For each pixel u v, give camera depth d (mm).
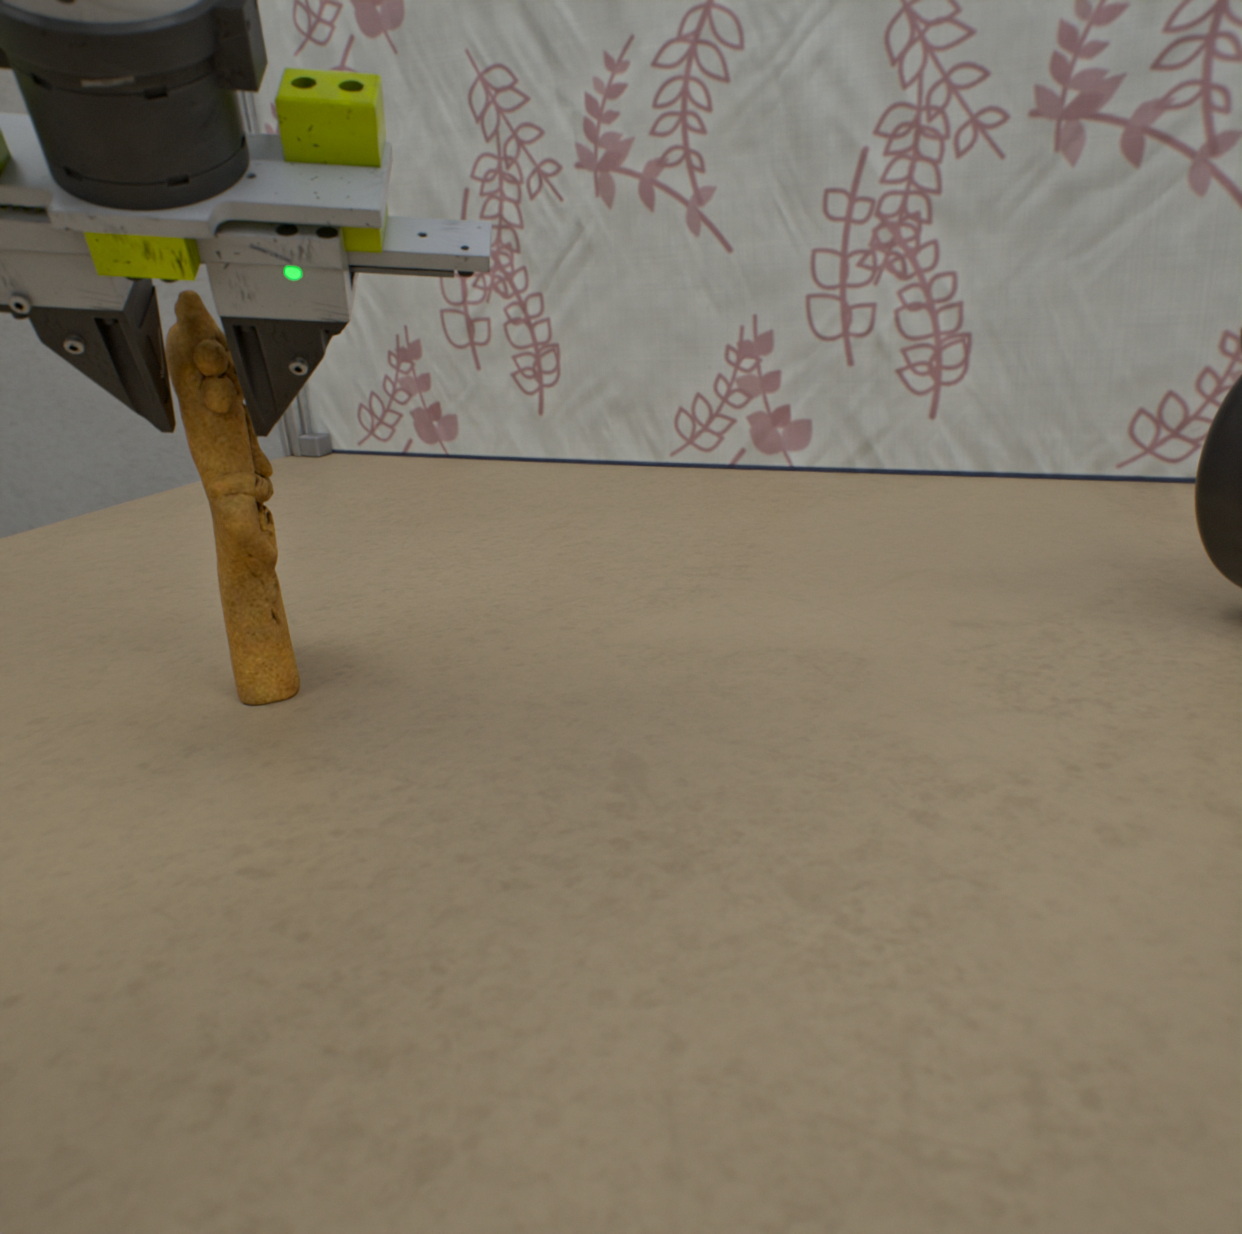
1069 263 651
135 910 317
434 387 894
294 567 637
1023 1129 221
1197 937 272
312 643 515
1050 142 636
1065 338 665
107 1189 225
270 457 1221
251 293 360
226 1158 229
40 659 522
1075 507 632
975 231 669
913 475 733
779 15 680
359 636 519
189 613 571
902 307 703
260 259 349
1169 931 275
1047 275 659
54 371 1325
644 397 808
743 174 722
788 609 509
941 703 404
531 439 867
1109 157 625
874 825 329
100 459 1342
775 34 685
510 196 805
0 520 1466
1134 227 630
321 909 310
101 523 777
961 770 357
